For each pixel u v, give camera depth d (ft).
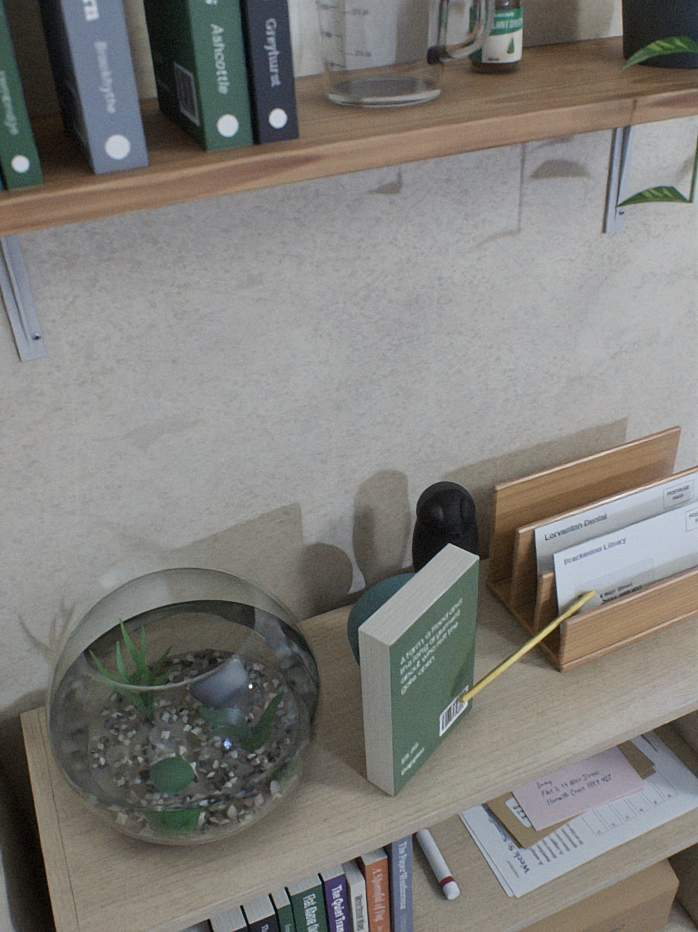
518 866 3.475
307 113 1.982
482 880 3.442
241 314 2.613
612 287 3.136
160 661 2.632
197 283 2.508
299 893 2.769
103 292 2.412
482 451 3.294
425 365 2.982
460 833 3.614
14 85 1.533
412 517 3.325
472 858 3.521
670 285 3.243
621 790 3.698
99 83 1.595
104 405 2.587
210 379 2.684
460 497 2.904
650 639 3.102
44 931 2.949
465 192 2.701
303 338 2.740
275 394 2.804
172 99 1.922
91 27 1.542
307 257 2.604
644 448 3.296
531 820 3.607
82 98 1.596
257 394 2.778
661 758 3.848
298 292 2.651
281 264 2.582
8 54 1.504
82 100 1.598
